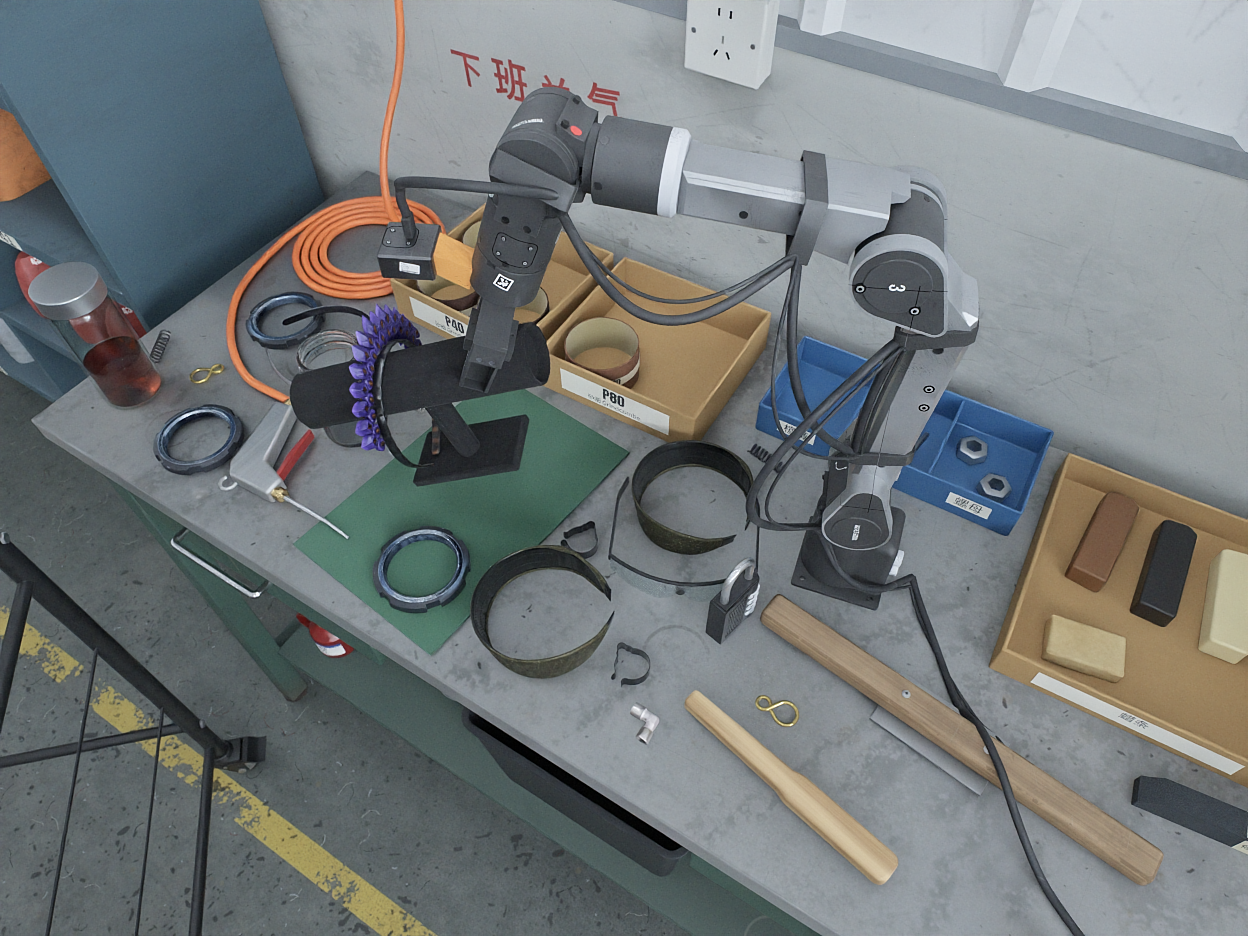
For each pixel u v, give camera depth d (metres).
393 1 1.105
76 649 1.790
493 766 1.456
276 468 0.996
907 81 0.822
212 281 1.312
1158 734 0.777
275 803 1.599
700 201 0.576
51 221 1.319
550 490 0.967
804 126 0.915
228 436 1.026
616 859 1.365
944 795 0.767
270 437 0.995
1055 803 0.729
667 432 0.998
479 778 1.444
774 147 0.952
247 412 1.048
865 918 0.709
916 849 0.740
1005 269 0.904
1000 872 0.728
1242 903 0.712
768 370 1.081
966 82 0.794
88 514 1.995
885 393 0.686
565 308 1.085
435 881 1.515
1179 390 0.892
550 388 1.063
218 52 1.163
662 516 0.950
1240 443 0.896
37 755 1.440
